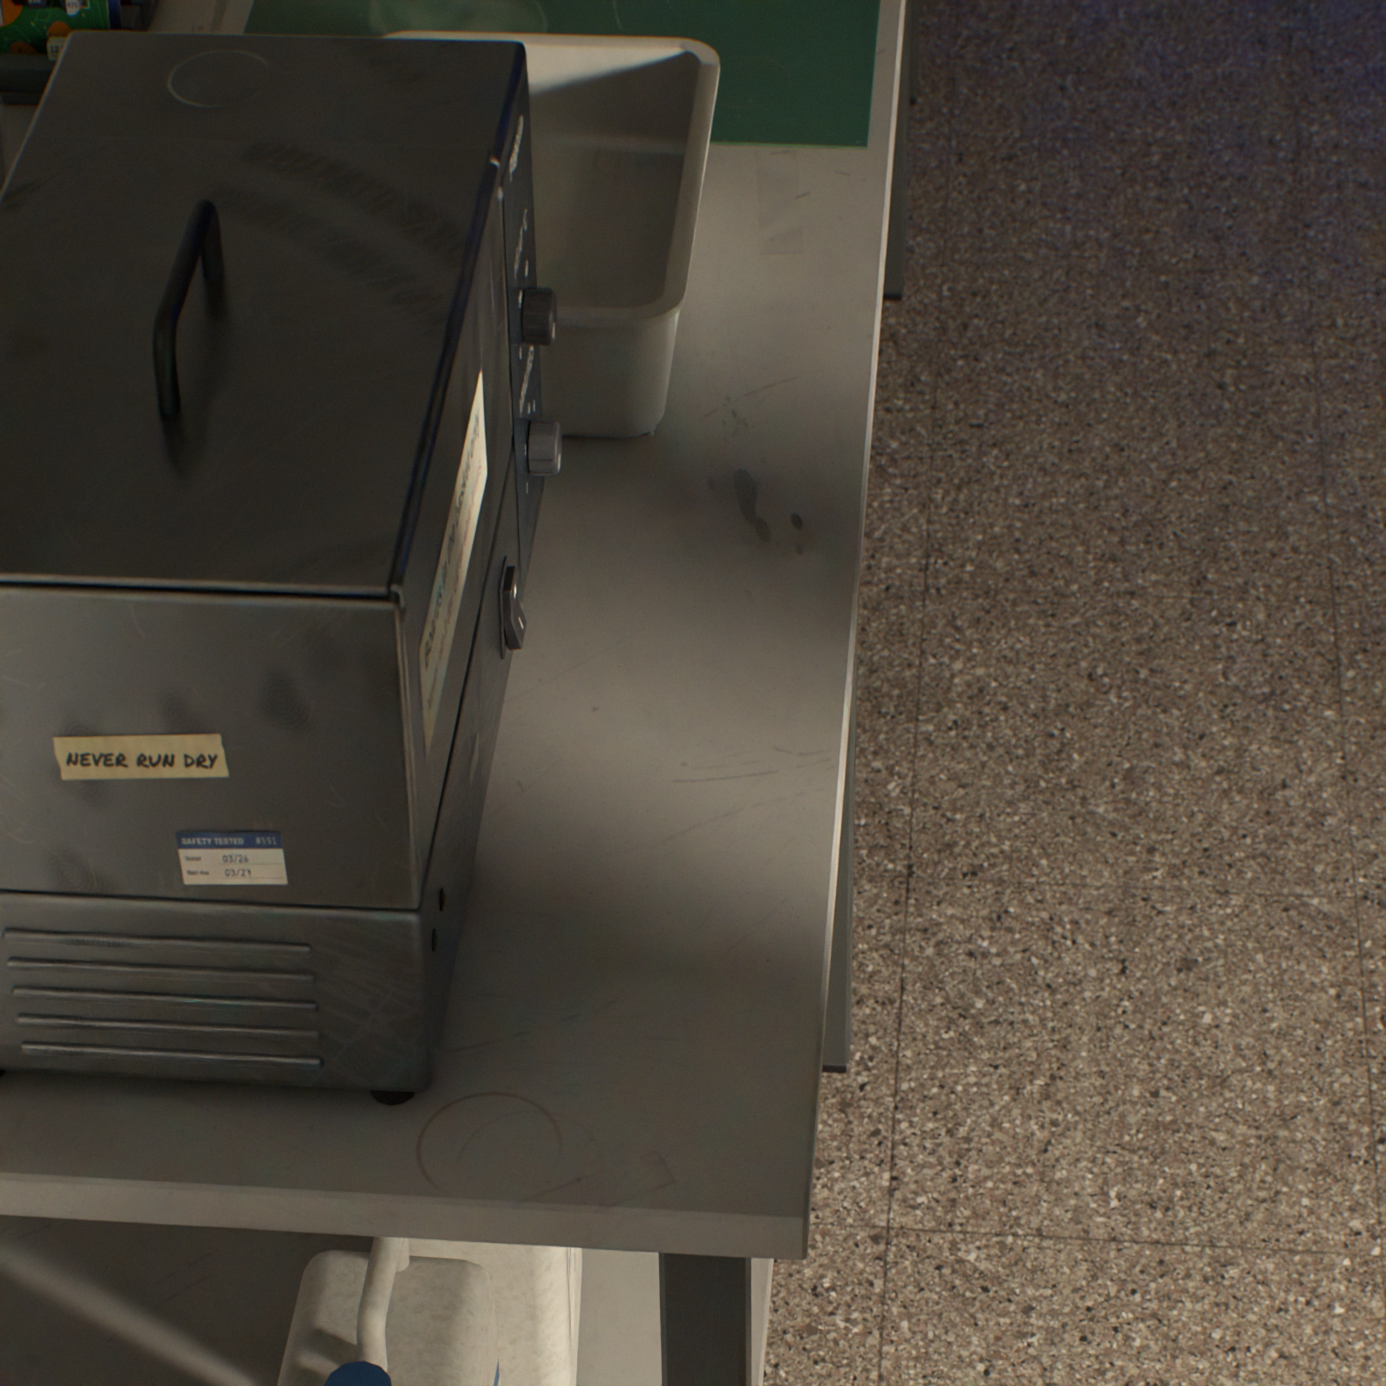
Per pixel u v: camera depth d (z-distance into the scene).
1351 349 3.740
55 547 1.461
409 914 1.528
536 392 1.847
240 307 1.584
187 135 1.699
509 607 1.741
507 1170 1.574
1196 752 3.282
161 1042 1.580
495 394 1.696
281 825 1.504
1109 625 3.418
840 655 1.825
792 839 1.725
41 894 1.542
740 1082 1.609
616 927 1.684
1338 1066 2.989
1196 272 3.851
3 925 1.550
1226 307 3.801
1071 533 3.523
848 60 2.248
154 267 1.609
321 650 1.450
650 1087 1.608
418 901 1.523
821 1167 2.921
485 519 1.679
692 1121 1.592
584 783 1.758
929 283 3.847
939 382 3.714
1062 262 3.871
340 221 1.632
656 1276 2.637
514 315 1.749
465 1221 1.567
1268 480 3.578
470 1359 2.252
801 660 1.823
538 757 1.773
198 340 1.566
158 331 1.509
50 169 1.672
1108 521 3.536
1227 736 3.297
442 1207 1.564
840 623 1.844
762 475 1.938
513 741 1.783
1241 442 3.626
